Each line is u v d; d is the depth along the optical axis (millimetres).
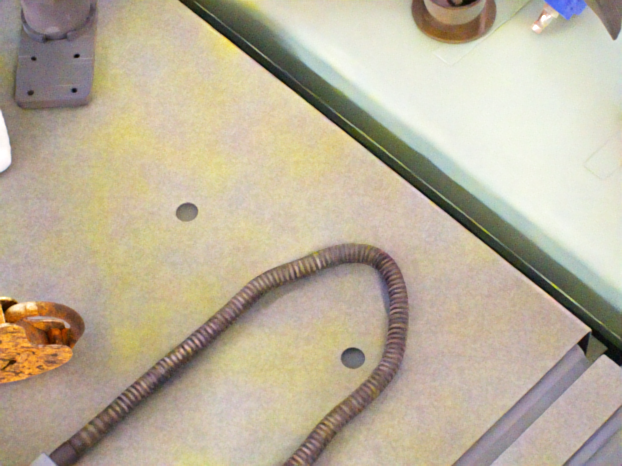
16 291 1288
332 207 1321
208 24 1442
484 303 1264
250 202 1327
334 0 1457
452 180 1388
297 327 1259
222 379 1236
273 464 1194
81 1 1400
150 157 1357
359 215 1315
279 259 1295
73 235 1316
